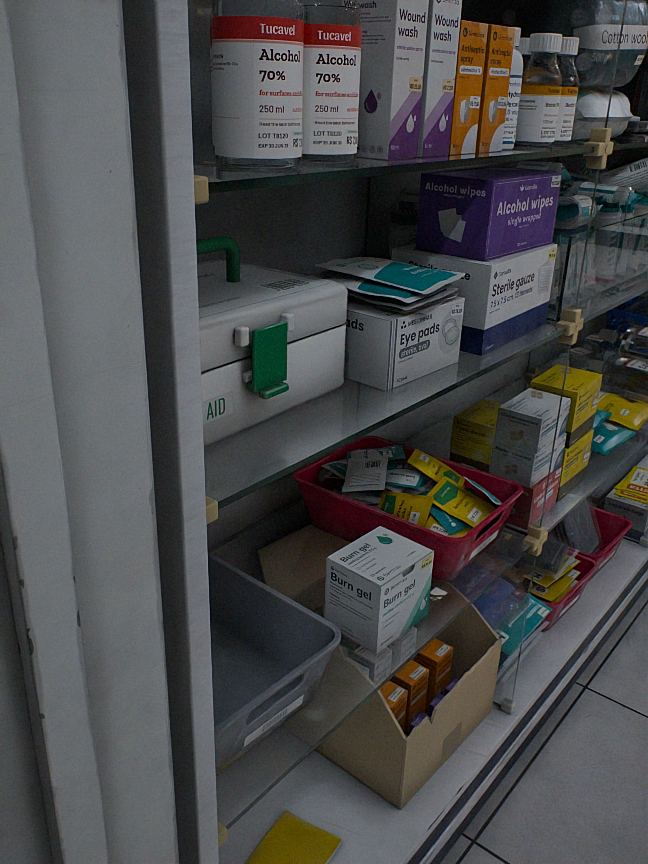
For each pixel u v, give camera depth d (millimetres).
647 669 1433
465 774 1052
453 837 1071
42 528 328
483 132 682
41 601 338
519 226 810
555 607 1290
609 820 1132
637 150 1809
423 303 692
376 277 713
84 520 360
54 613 345
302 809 994
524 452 1024
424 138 619
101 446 355
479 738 1112
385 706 957
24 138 287
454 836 1074
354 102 532
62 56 290
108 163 318
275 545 1069
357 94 535
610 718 1317
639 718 1319
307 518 1156
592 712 1329
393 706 1018
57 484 327
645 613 1588
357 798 1012
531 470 1025
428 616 1184
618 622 1536
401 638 1109
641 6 883
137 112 379
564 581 1358
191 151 389
